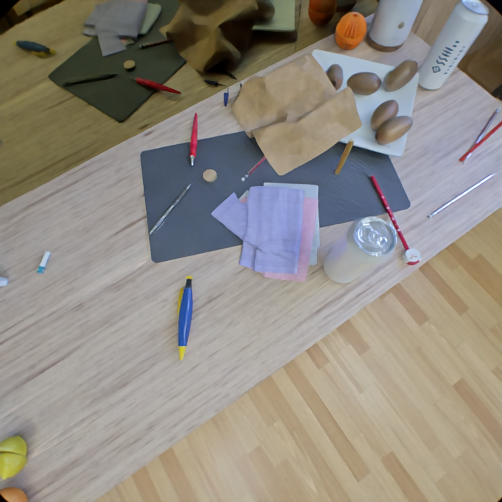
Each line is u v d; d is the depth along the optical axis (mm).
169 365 446
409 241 501
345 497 817
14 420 426
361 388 908
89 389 438
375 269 486
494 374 910
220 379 438
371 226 348
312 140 540
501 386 898
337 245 396
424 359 930
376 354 939
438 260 1036
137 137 590
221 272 492
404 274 482
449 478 824
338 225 514
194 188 541
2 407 432
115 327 467
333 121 529
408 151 561
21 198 550
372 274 484
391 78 572
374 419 879
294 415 889
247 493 827
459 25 481
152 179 550
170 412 425
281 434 873
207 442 871
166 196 538
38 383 442
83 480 399
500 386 898
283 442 866
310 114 509
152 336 461
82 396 435
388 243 340
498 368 915
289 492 825
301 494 823
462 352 934
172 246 505
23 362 453
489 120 574
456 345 941
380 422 876
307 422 882
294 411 892
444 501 805
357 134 561
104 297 483
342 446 858
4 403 434
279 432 875
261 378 436
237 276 489
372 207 519
